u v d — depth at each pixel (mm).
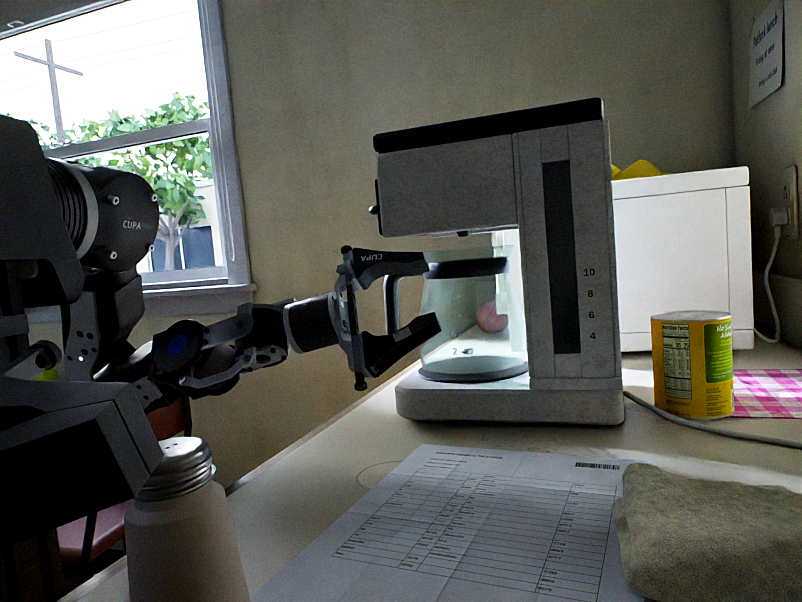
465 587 317
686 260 819
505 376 628
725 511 317
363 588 325
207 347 590
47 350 241
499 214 563
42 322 2056
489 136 569
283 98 1624
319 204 1623
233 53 1662
